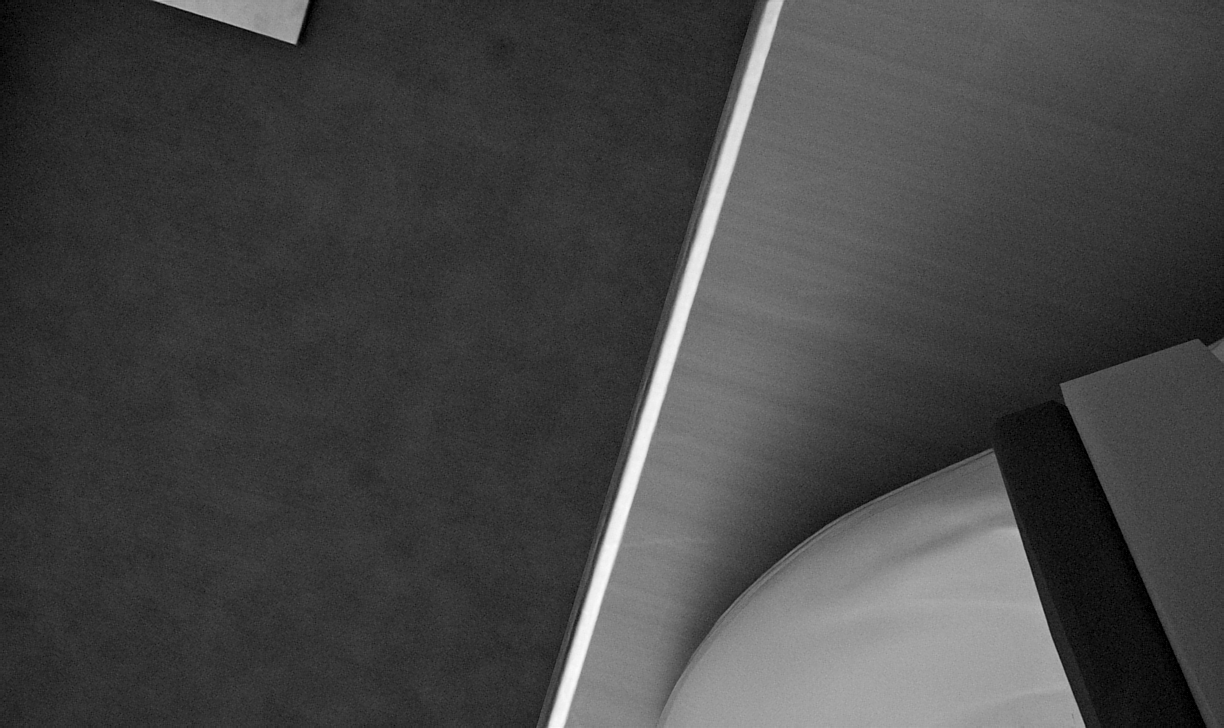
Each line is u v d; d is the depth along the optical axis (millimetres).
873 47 456
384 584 1330
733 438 460
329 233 1322
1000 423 79
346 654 1332
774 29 456
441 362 1324
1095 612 71
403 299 1323
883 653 401
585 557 1327
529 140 1317
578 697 463
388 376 1325
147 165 1322
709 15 1312
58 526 1332
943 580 396
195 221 1323
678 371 460
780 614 417
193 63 1319
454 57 1316
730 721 421
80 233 1325
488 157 1318
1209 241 456
